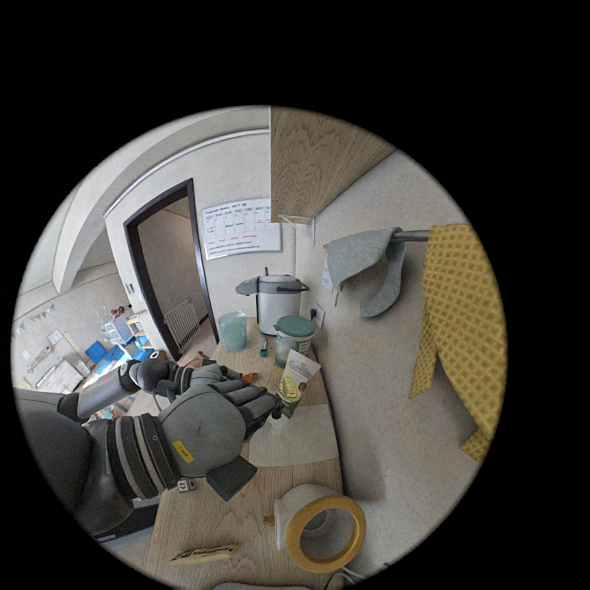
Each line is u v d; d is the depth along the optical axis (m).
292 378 0.263
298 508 0.085
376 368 0.164
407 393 0.089
